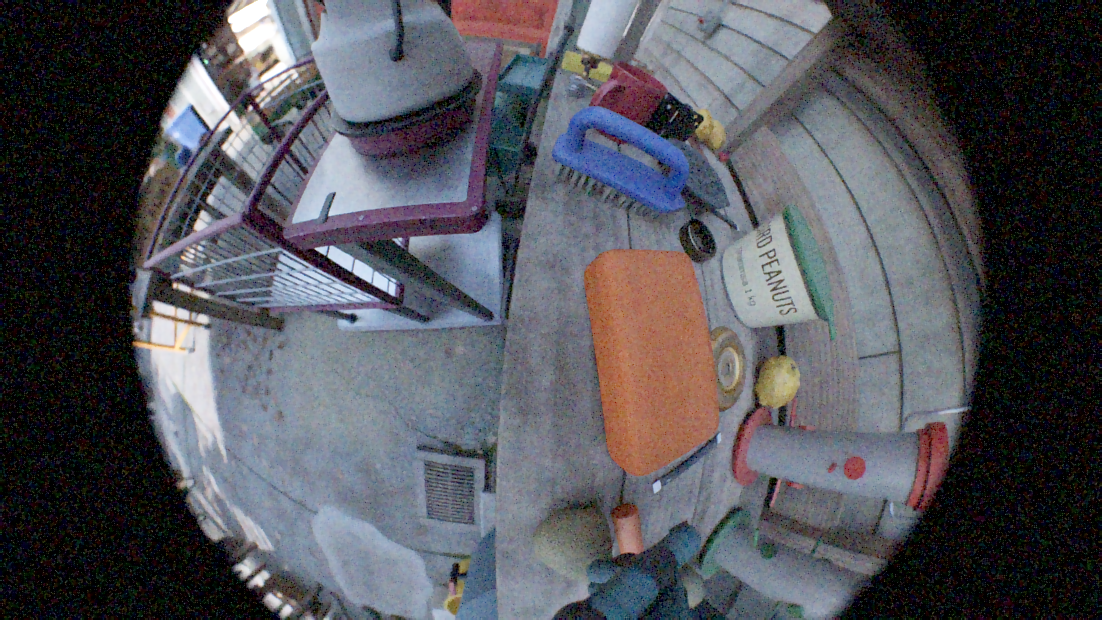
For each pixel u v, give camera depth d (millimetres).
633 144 155
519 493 118
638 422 111
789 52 162
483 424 801
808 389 190
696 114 220
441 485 620
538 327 161
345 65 57
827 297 133
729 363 200
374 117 106
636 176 194
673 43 618
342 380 656
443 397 791
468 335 902
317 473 430
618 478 138
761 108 257
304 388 557
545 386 150
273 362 506
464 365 859
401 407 719
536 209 192
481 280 839
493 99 206
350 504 441
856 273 156
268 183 75
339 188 124
